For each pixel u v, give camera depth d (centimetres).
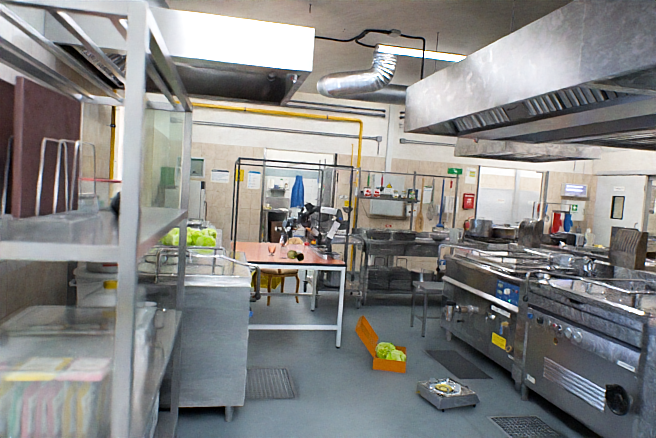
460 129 484.0
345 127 854.9
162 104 257.3
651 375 253.6
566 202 935.8
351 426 310.6
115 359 114.1
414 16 442.6
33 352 152.8
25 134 124.6
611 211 898.4
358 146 853.3
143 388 166.8
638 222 839.2
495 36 482.5
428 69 626.5
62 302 303.0
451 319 446.4
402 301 677.6
